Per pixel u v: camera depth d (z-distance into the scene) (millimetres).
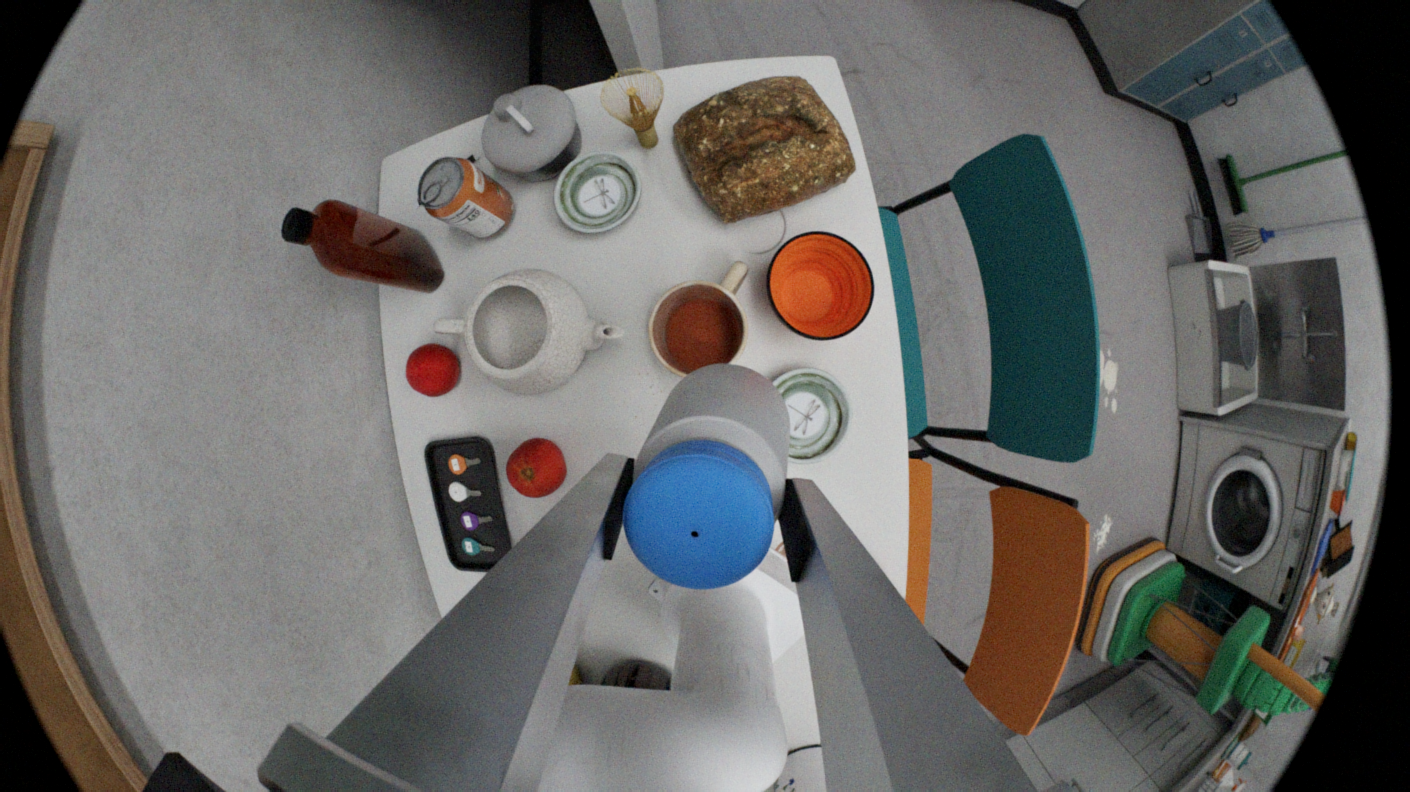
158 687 105
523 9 984
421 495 499
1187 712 505
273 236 317
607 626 486
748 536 101
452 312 473
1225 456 707
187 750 99
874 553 446
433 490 479
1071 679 1126
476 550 487
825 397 429
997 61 975
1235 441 653
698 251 439
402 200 469
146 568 141
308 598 321
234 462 265
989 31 960
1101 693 958
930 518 722
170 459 191
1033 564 458
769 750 198
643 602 478
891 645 65
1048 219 369
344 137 407
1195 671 474
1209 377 783
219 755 130
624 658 489
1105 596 1002
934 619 1175
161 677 114
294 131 318
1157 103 742
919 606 739
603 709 221
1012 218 426
